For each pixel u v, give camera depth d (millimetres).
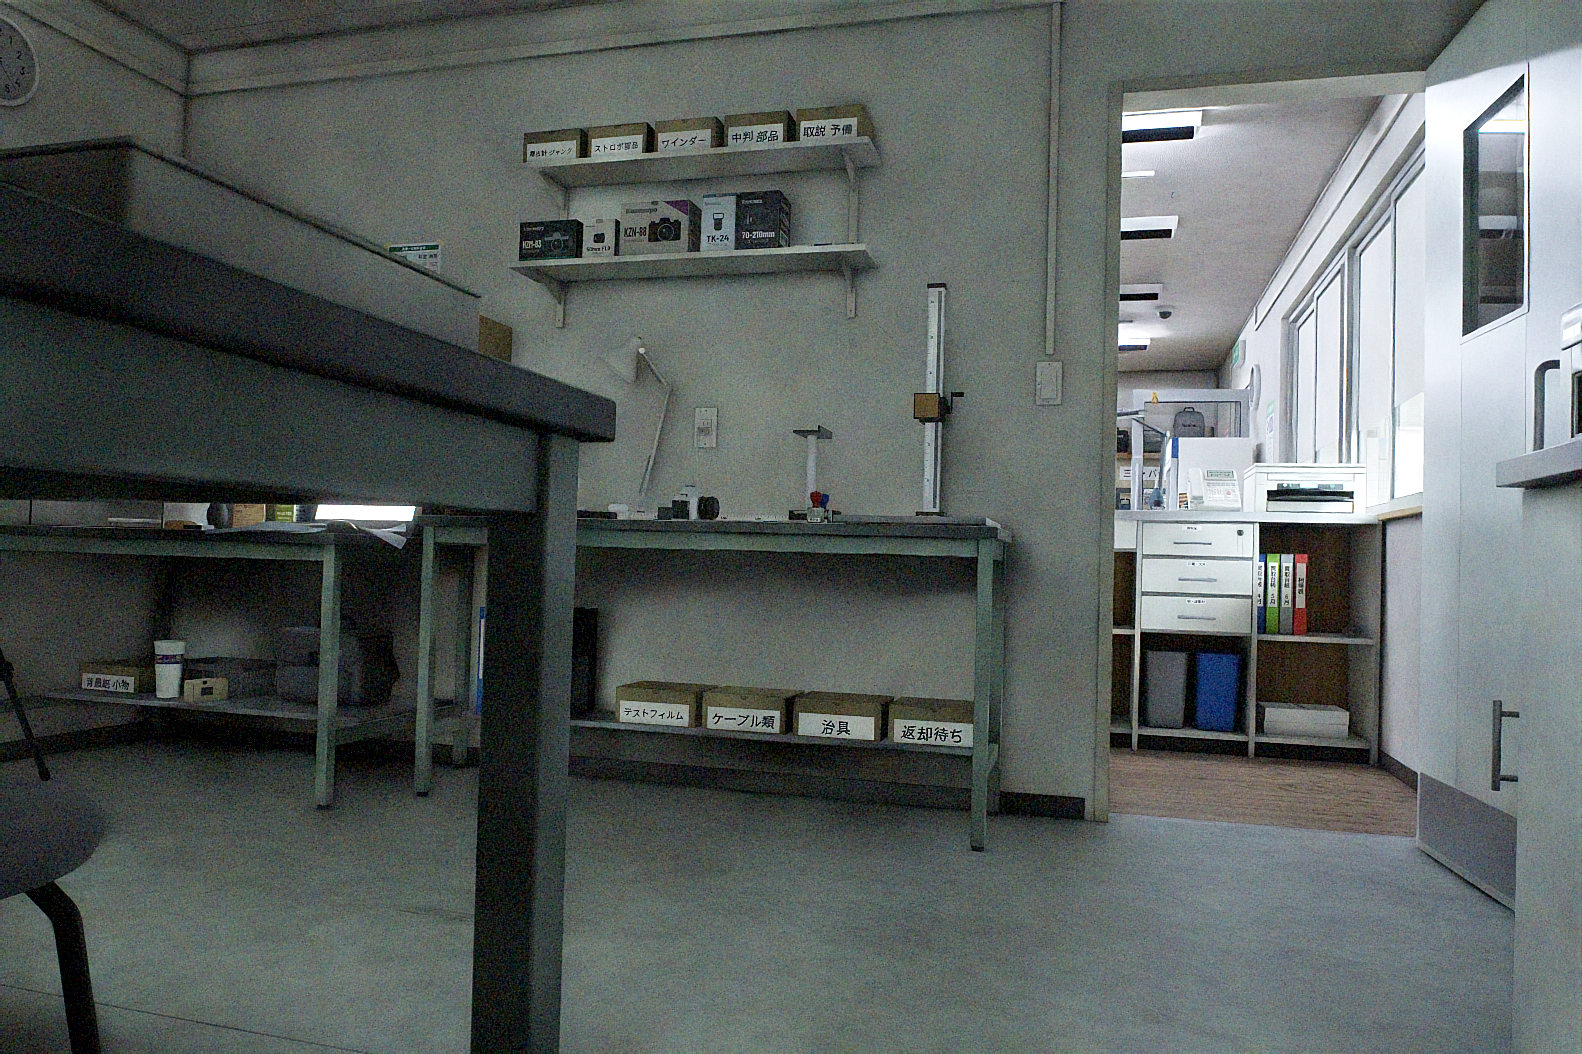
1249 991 1774
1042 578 3034
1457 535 2545
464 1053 1472
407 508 3313
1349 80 2879
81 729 3536
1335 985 1808
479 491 576
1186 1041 1577
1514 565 2257
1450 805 2538
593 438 679
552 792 649
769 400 3262
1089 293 3026
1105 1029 1613
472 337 592
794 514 2997
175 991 1639
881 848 2621
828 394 3214
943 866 2478
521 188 3507
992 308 3095
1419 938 2056
